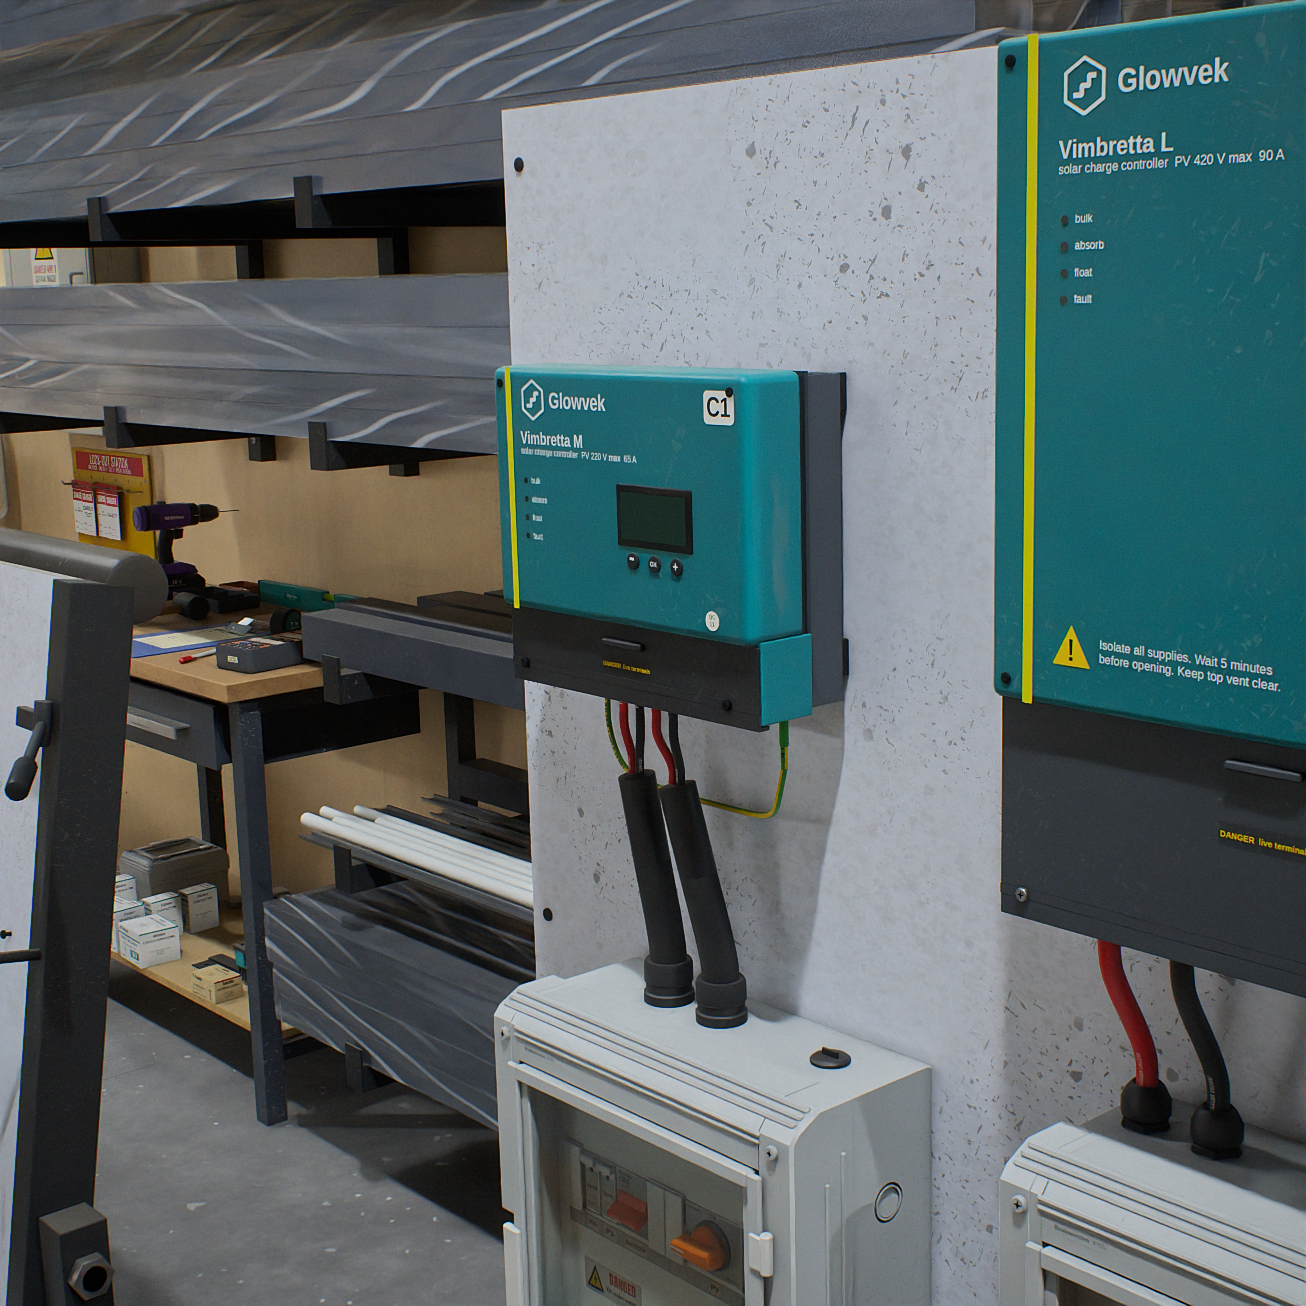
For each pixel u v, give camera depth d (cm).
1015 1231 104.7
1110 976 104.4
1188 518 90.9
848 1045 129.5
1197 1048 102.9
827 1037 131.0
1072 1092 117.6
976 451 116.0
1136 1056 107.3
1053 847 101.0
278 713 388.4
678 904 137.1
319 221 314.6
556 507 131.1
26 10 383.2
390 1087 406.1
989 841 119.7
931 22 216.7
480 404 289.5
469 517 411.3
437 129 287.7
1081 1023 116.3
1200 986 109.5
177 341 357.1
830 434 121.9
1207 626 91.0
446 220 330.4
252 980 384.7
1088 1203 101.0
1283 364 86.1
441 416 297.4
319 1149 378.0
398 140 295.4
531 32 269.0
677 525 122.0
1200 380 89.4
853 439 123.3
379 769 452.5
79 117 374.0
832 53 230.2
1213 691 91.3
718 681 122.8
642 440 123.6
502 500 135.6
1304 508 86.4
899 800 124.8
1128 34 89.6
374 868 337.3
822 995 132.9
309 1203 356.0
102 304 377.4
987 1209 124.2
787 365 126.8
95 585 192.1
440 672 313.0
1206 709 91.7
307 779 478.1
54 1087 195.9
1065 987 116.8
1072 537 96.1
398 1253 336.8
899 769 124.5
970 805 120.4
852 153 120.0
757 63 239.2
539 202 143.5
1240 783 92.0
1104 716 97.3
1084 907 100.0
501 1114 140.5
